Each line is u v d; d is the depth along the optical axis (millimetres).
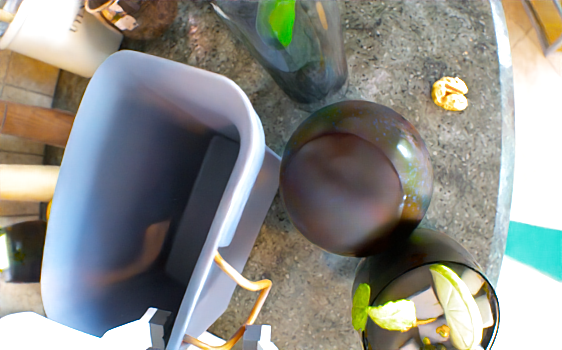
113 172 181
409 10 223
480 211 203
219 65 280
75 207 166
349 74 240
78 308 180
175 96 152
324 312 240
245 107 115
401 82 226
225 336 270
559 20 750
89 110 154
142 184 211
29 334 87
